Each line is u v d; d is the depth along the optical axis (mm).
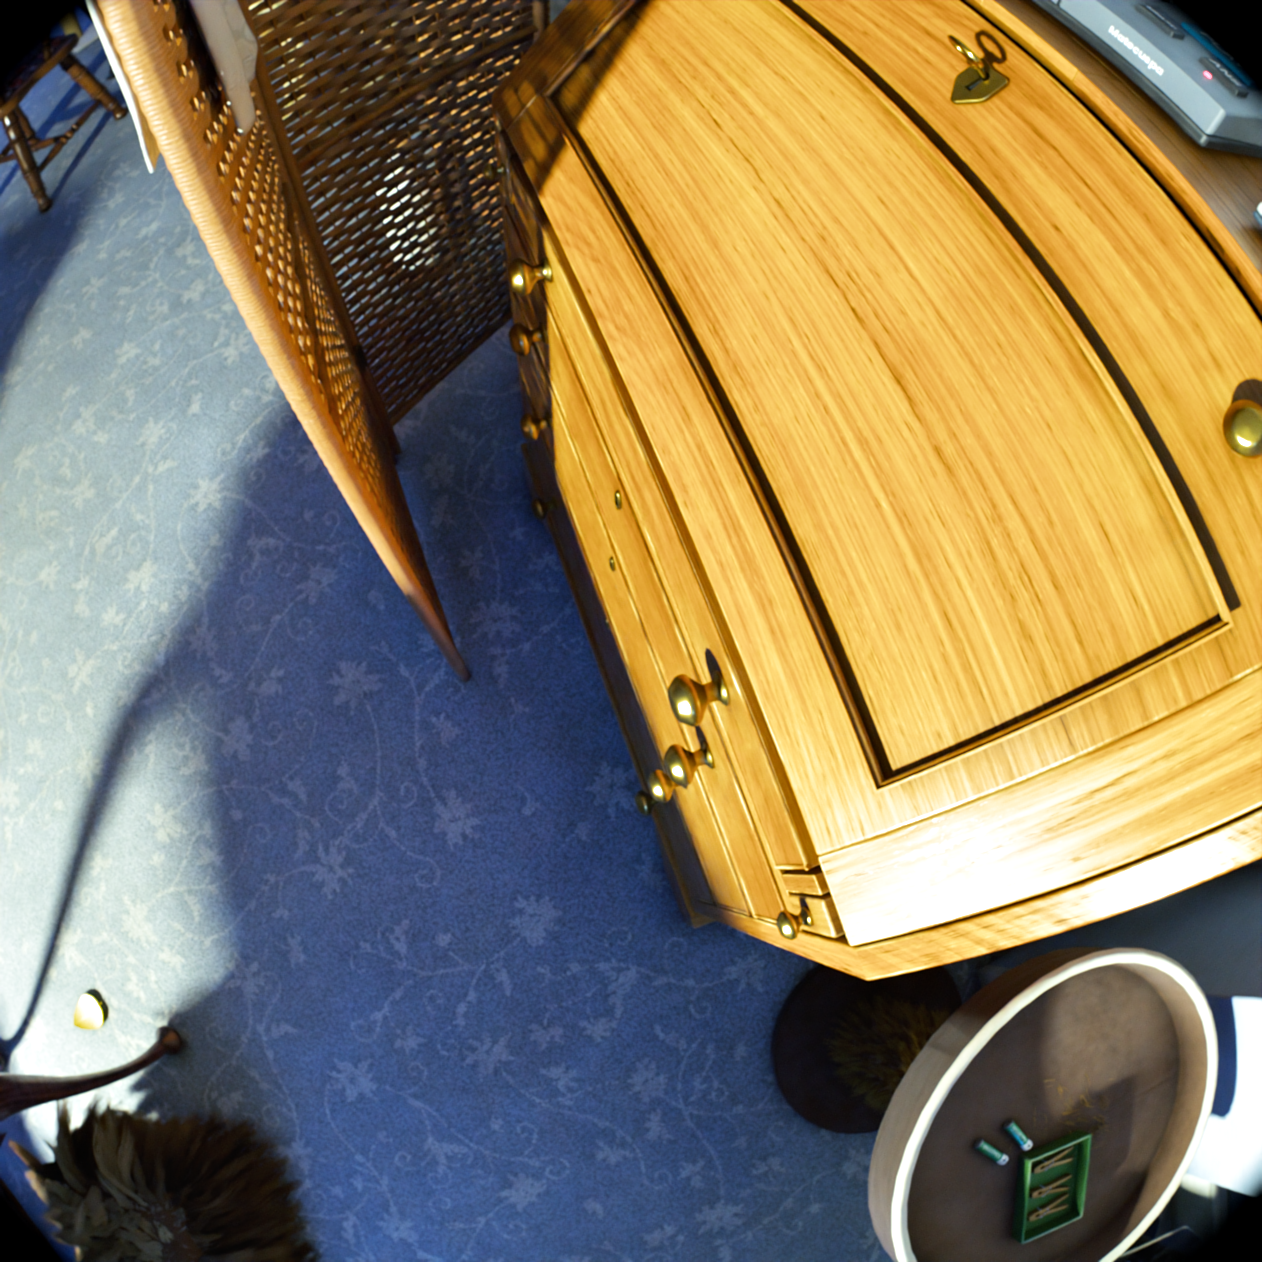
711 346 380
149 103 196
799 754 362
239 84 296
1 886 973
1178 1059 521
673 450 405
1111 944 839
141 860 1021
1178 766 230
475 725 1122
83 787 1045
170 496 1204
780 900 471
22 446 1226
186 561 1170
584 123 434
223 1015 962
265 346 371
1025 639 278
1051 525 266
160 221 1422
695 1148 952
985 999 537
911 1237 474
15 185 1521
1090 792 259
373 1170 908
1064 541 262
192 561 1171
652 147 394
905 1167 455
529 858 1071
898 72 276
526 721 1128
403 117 707
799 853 398
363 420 860
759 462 366
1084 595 258
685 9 360
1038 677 275
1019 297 261
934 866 311
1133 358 230
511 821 1085
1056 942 975
